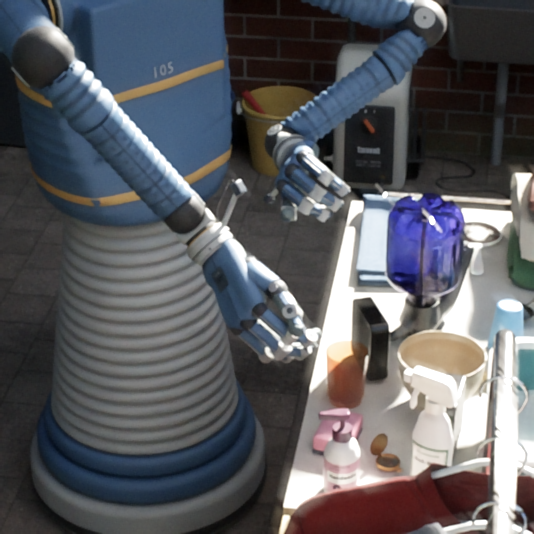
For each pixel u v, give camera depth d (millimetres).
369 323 2694
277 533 3552
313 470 2516
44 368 4188
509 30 4793
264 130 5147
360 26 5230
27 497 3674
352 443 2411
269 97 5336
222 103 3248
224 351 3504
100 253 3259
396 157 4983
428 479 1585
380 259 3110
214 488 3512
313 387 2736
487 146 5381
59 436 3507
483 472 1717
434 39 3215
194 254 2694
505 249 3190
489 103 5296
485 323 2926
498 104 5099
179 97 3144
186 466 3452
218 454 3511
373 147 4968
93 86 2522
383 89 3210
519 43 4815
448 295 2920
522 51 4830
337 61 4935
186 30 3097
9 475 3753
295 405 4024
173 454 3439
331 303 2998
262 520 3596
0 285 4596
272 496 3678
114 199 3121
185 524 3470
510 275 3083
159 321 3324
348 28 5021
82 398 3422
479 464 1570
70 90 2499
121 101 3049
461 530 1483
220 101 3242
